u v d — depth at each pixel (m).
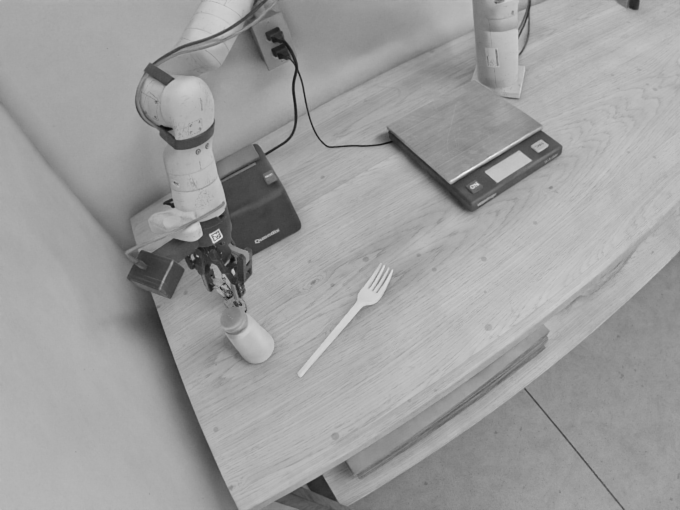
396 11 1.015
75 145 0.841
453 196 0.837
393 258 0.790
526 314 0.677
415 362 0.677
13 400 0.372
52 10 0.646
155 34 0.787
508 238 0.760
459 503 1.307
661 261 1.281
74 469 0.405
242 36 0.883
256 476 0.625
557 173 0.814
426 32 1.096
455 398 1.123
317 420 0.658
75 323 0.615
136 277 0.603
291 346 0.737
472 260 0.753
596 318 1.241
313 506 0.837
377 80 1.092
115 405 0.593
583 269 0.695
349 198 0.889
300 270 0.818
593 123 0.866
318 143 1.002
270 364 0.727
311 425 0.655
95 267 0.823
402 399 0.649
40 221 0.665
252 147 0.852
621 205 0.743
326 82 1.061
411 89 1.043
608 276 1.263
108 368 0.642
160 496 0.545
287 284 0.808
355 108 1.045
